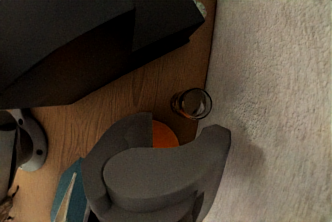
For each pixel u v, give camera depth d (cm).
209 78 31.3
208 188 11.2
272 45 16.1
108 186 8.3
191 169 9.7
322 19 9.6
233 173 19.2
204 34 31.6
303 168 10.2
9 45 7.0
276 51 15.4
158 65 30.0
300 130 11.5
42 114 26.2
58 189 22.8
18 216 24.8
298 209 9.3
